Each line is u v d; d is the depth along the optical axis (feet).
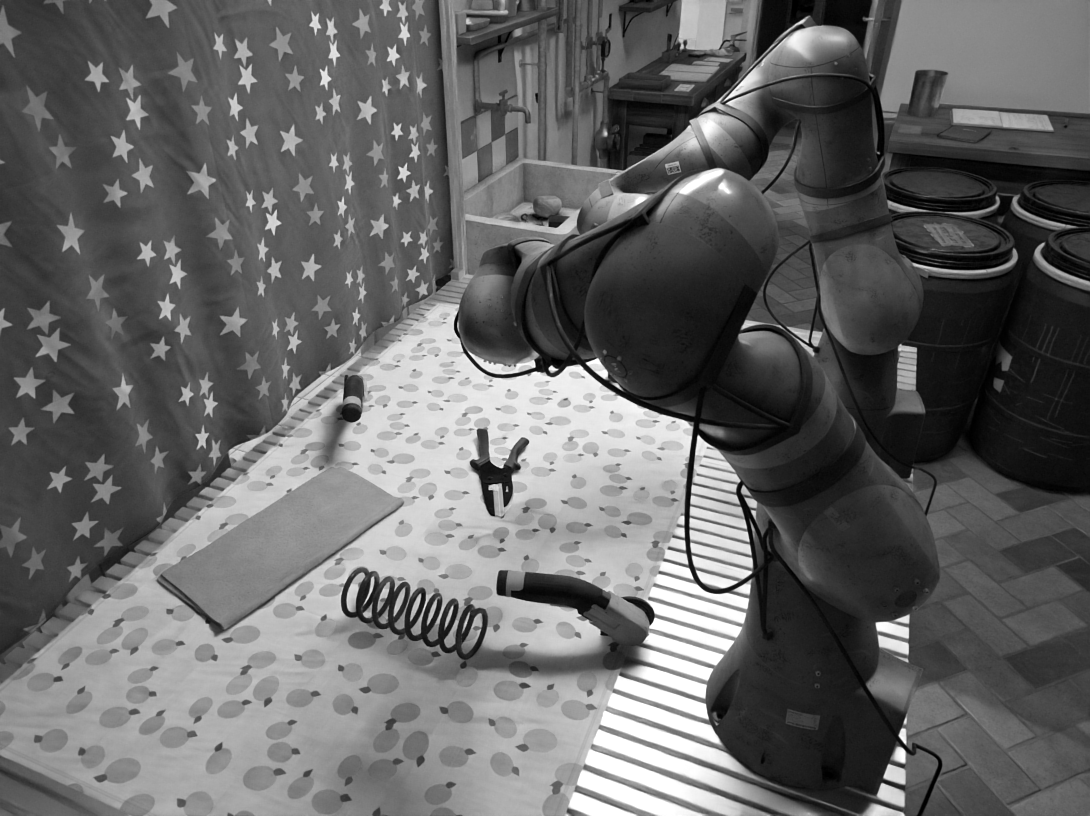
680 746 3.758
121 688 4.059
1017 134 11.469
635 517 5.092
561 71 12.080
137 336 4.722
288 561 4.744
